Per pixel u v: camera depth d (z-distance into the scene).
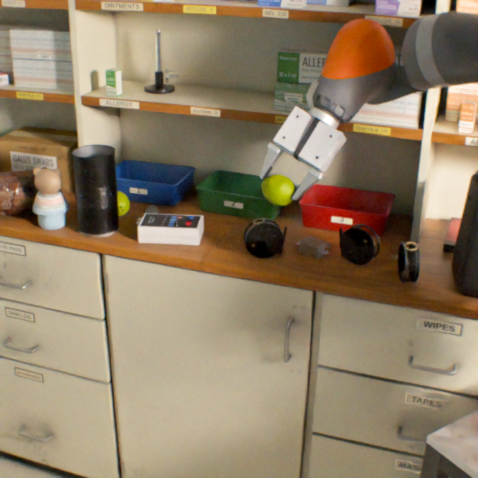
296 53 1.608
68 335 1.836
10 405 2.035
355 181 1.853
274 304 1.581
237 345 1.662
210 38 1.827
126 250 1.646
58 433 2.011
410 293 1.464
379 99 1.449
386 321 1.503
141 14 1.864
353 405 1.620
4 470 2.203
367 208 1.825
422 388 1.542
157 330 1.726
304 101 1.632
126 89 1.855
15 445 2.105
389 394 1.575
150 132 2.000
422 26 1.251
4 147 1.973
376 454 1.656
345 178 1.859
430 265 1.580
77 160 1.626
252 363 1.669
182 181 1.867
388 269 1.561
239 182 1.923
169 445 1.875
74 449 2.016
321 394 1.638
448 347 1.478
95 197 1.655
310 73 1.618
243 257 1.608
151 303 1.698
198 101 1.741
